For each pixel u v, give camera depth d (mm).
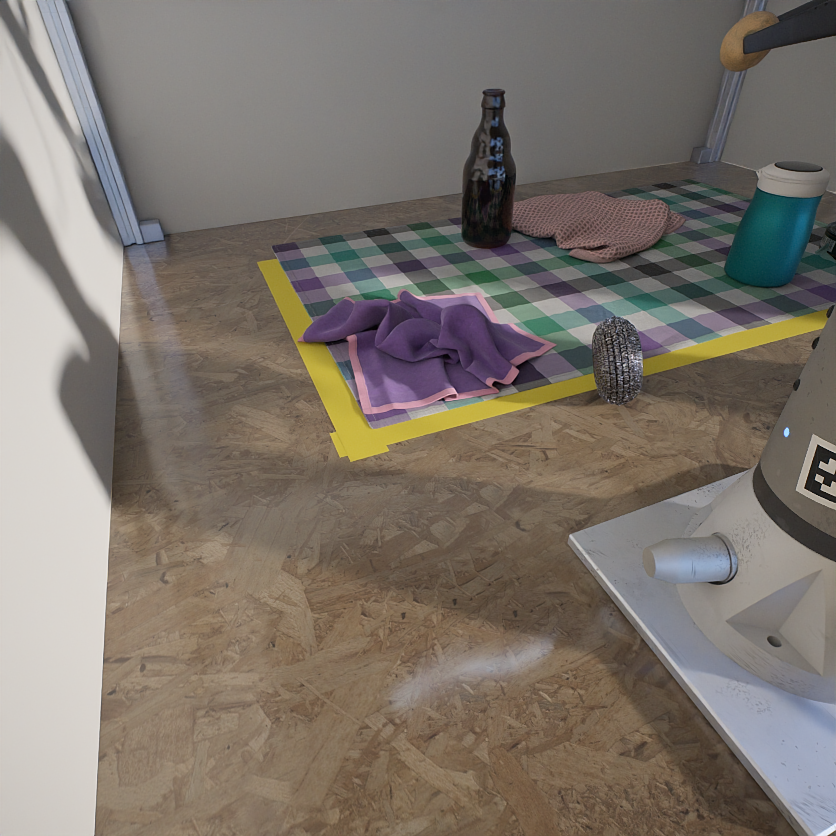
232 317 652
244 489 425
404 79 887
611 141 1094
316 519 399
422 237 849
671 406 498
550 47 945
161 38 744
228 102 814
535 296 680
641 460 442
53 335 385
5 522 245
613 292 684
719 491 400
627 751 274
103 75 743
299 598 347
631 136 1105
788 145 1048
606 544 364
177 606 344
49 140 533
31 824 204
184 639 326
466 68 913
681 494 399
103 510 392
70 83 712
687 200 971
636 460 442
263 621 335
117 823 254
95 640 313
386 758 274
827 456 238
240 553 376
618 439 463
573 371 545
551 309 651
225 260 793
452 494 416
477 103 953
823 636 265
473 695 297
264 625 333
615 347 455
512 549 374
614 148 1106
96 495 385
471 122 967
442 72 903
